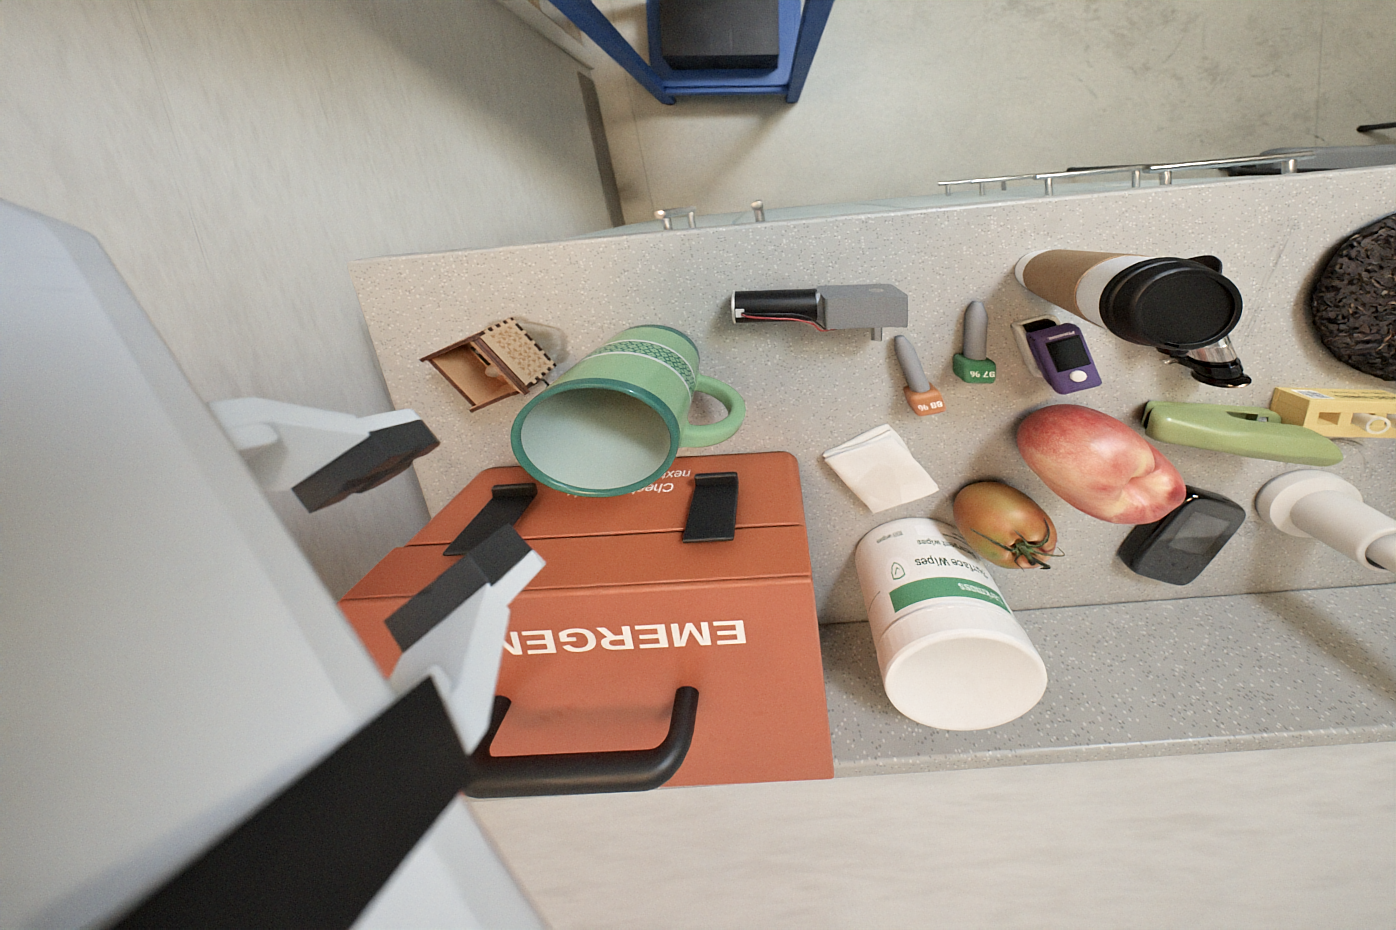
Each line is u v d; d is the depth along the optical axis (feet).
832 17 3.647
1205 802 0.806
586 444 0.799
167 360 0.210
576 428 0.818
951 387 1.049
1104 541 1.120
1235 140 3.808
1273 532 1.114
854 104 3.767
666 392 0.721
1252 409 1.034
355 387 1.306
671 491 0.943
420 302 1.016
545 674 0.736
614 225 3.666
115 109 0.904
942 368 1.040
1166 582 1.079
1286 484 1.060
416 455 0.311
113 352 0.194
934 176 3.870
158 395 0.191
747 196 3.905
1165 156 3.834
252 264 1.097
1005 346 1.030
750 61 3.070
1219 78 3.720
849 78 3.730
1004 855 0.765
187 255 0.978
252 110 1.153
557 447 0.755
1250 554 1.126
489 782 0.632
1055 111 3.771
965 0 3.621
